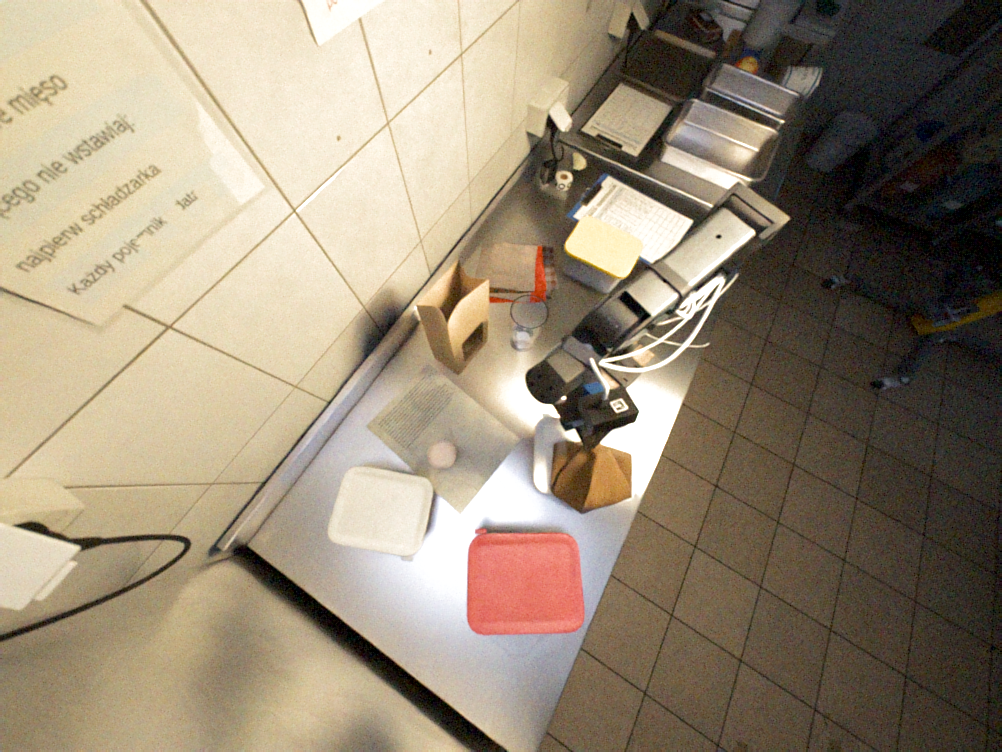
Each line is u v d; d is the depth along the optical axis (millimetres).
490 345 818
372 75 416
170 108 271
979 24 1731
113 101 244
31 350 275
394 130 492
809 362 1789
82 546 321
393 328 760
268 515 674
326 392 690
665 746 1239
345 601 629
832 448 1634
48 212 243
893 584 1441
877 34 1913
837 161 2195
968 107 1955
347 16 353
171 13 248
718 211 419
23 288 251
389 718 508
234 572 598
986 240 2111
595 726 1252
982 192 1800
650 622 1368
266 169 363
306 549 657
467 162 714
